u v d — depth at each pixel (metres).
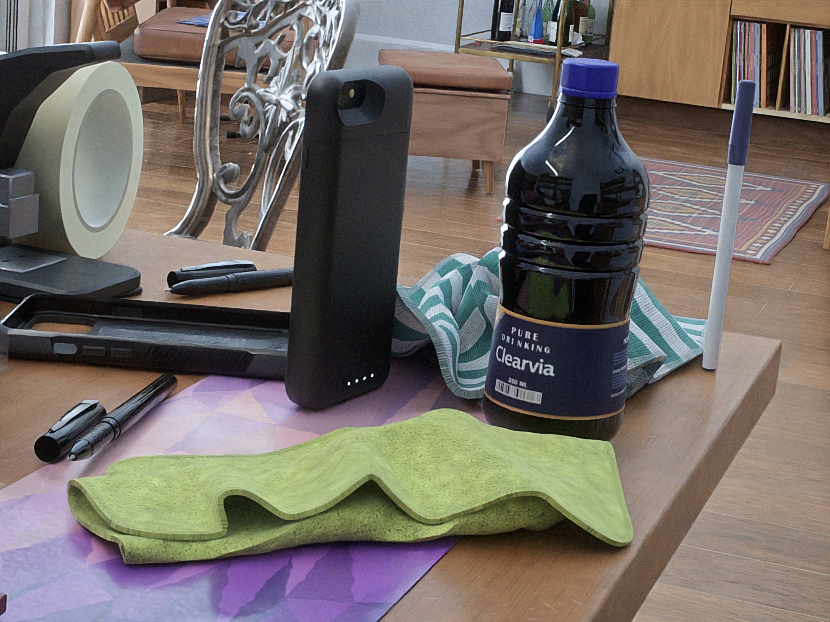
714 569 2.616
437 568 0.640
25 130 0.954
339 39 2.073
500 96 5.185
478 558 0.652
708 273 4.508
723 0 6.717
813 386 3.597
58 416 0.763
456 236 4.671
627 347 0.771
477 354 0.876
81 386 0.805
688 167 6.022
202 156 2.406
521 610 0.611
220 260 1.059
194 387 0.814
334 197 0.768
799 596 2.546
